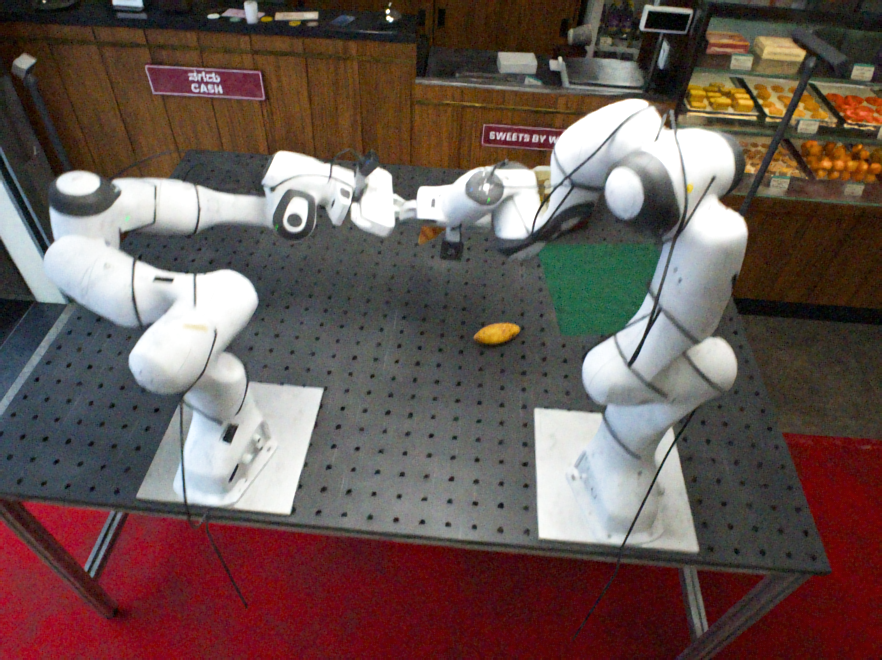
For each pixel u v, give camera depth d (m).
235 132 2.277
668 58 2.203
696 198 0.807
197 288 1.021
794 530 1.188
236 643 1.721
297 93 2.151
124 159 2.391
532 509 1.200
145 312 1.028
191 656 1.692
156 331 0.954
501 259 1.734
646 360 0.927
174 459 1.232
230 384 1.084
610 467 1.135
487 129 2.193
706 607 1.844
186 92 2.163
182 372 0.953
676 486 1.236
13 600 1.771
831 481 2.169
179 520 1.971
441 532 1.159
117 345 1.452
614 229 1.857
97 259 1.010
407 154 2.293
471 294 1.627
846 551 1.984
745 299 2.700
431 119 2.190
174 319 0.972
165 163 2.393
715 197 0.829
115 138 2.326
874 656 1.756
